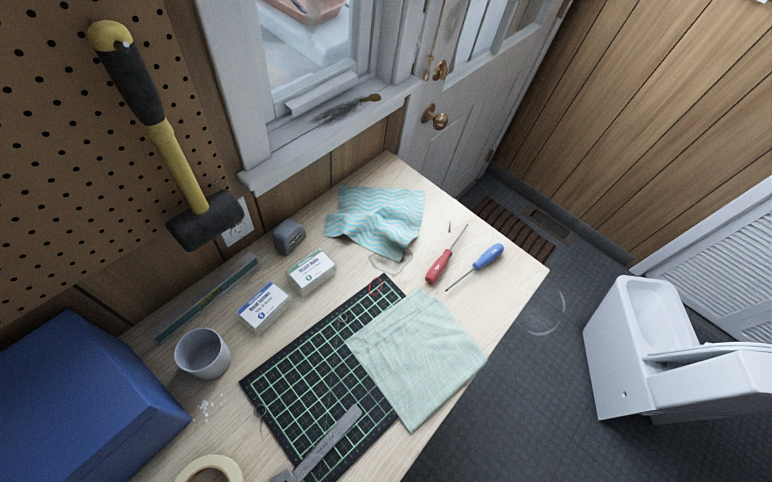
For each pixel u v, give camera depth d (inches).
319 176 33.13
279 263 31.01
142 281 24.46
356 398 26.02
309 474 23.23
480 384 62.84
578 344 69.48
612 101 62.95
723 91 52.53
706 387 43.83
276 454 23.68
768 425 66.17
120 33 12.52
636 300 64.73
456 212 36.80
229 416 24.45
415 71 33.68
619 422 62.70
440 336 29.19
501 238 35.83
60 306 20.76
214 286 27.51
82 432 17.34
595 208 77.40
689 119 57.19
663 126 60.10
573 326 71.39
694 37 51.16
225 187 23.65
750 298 68.32
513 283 33.24
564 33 61.63
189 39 16.89
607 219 77.06
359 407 25.74
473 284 32.59
